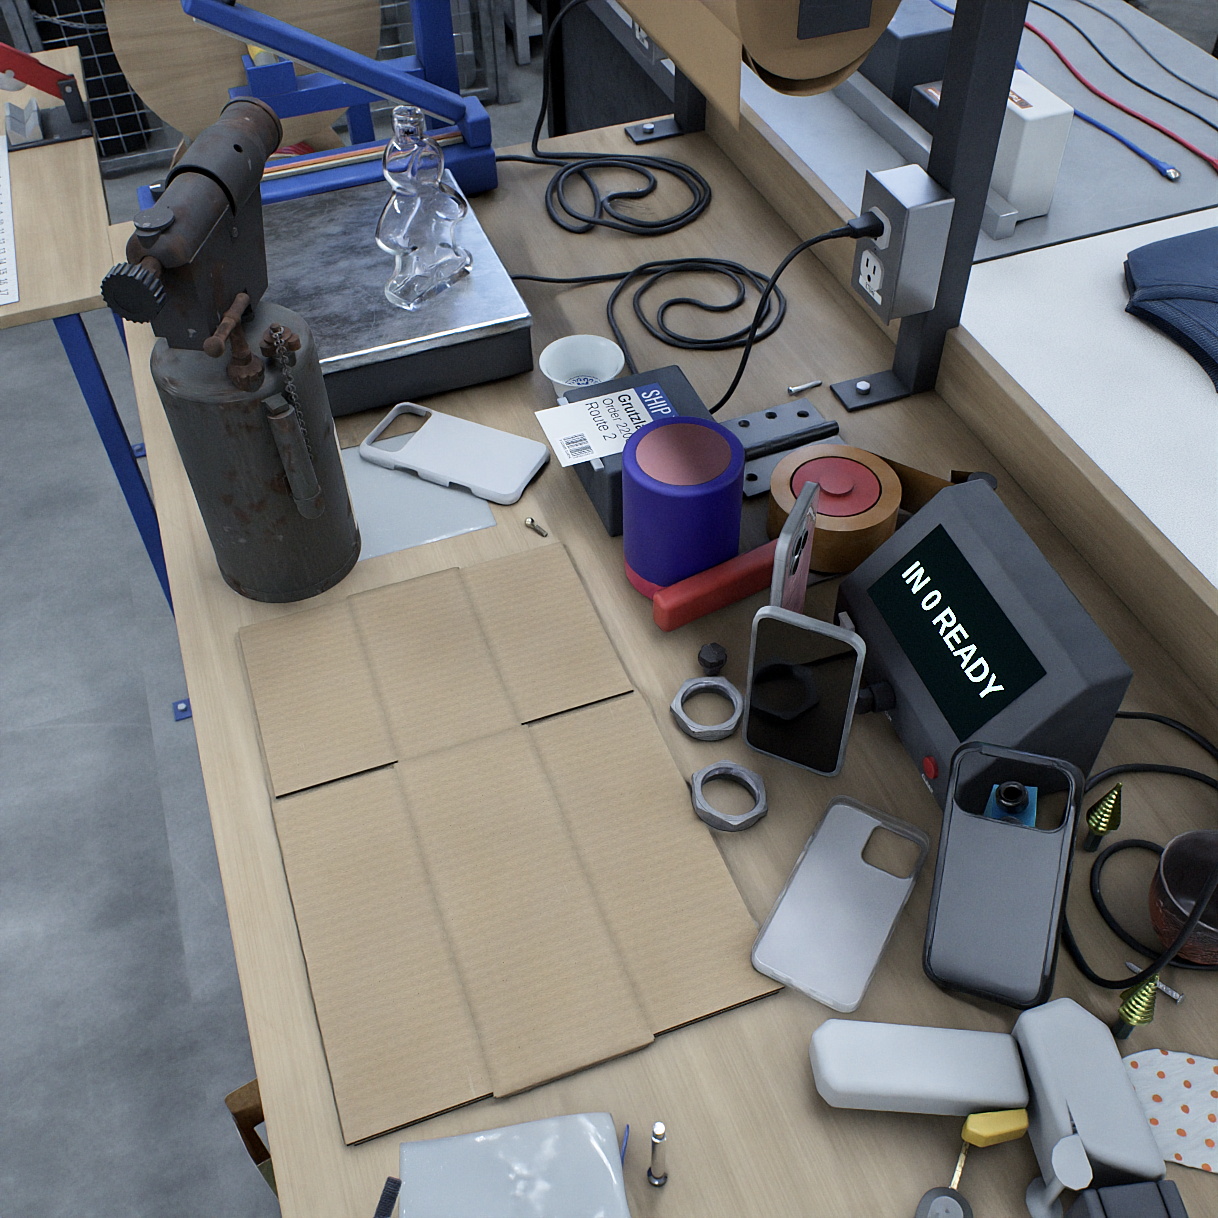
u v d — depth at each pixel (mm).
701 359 1257
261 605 1045
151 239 787
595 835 877
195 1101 1673
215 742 950
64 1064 1712
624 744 930
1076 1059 704
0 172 1756
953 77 1002
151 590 2316
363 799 903
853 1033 733
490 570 1055
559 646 996
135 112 3264
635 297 1324
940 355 1183
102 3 3180
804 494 895
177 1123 1654
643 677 982
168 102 1581
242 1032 1736
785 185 1401
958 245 1096
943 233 1063
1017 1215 709
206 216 824
